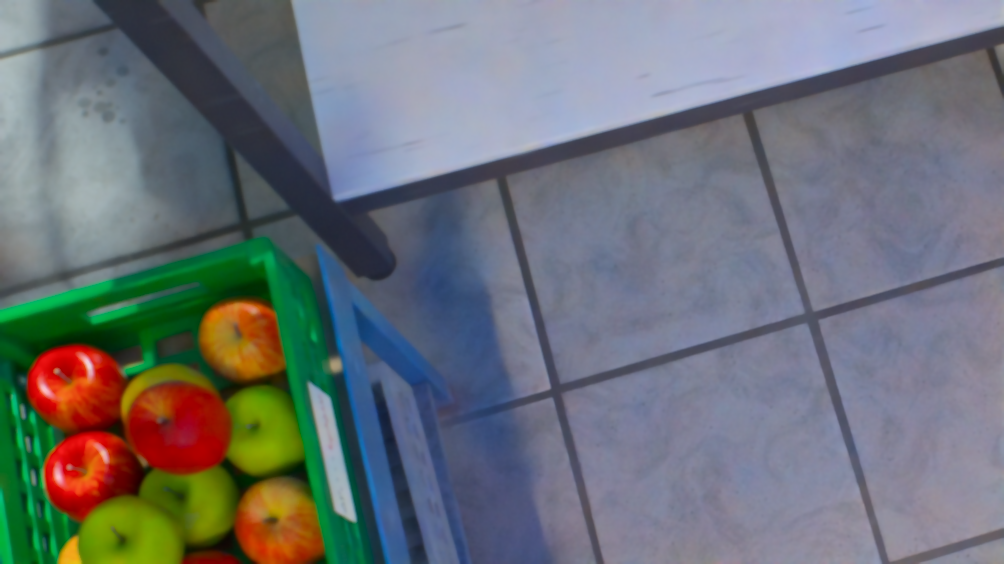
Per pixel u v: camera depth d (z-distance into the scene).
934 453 1.751
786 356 1.783
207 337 1.260
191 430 1.179
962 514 1.732
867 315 1.795
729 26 1.632
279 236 1.830
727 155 1.850
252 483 1.293
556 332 1.795
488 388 1.777
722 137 1.856
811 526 1.730
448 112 1.611
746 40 1.628
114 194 1.845
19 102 1.878
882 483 1.743
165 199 1.843
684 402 1.770
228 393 1.320
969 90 1.867
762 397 1.771
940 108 1.861
